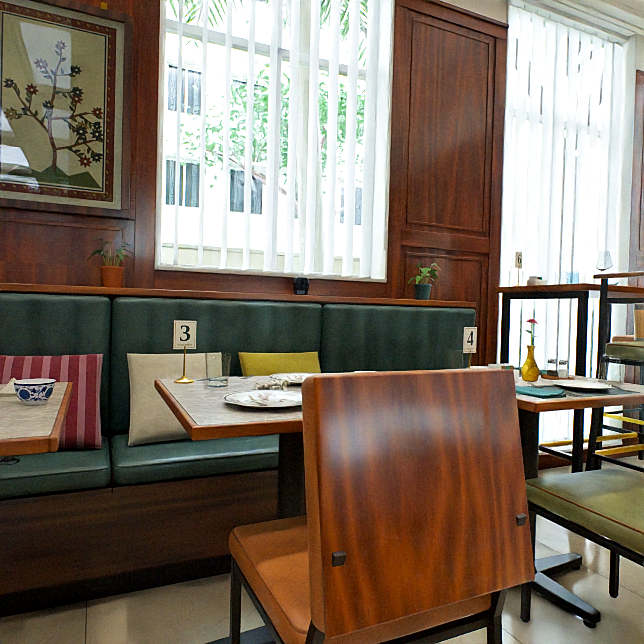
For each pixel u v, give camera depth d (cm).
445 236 286.4
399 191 272.8
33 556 155.2
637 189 354.9
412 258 278.7
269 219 246.9
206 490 177.0
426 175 281.1
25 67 197.7
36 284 190.3
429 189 282.2
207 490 177.1
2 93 194.7
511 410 95.8
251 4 242.7
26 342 187.7
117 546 165.2
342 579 76.2
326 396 79.6
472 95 293.0
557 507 149.0
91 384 185.6
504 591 97.4
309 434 80.2
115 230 214.7
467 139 292.3
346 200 269.7
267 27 1780.8
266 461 184.4
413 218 278.2
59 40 202.3
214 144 1660.8
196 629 153.3
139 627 153.5
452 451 88.5
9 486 150.7
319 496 77.1
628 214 352.3
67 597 164.0
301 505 144.6
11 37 195.4
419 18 276.3
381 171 275.4
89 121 207.6
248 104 243.8
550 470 321.6
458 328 272.7
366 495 80.0
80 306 194.6
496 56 298.4
